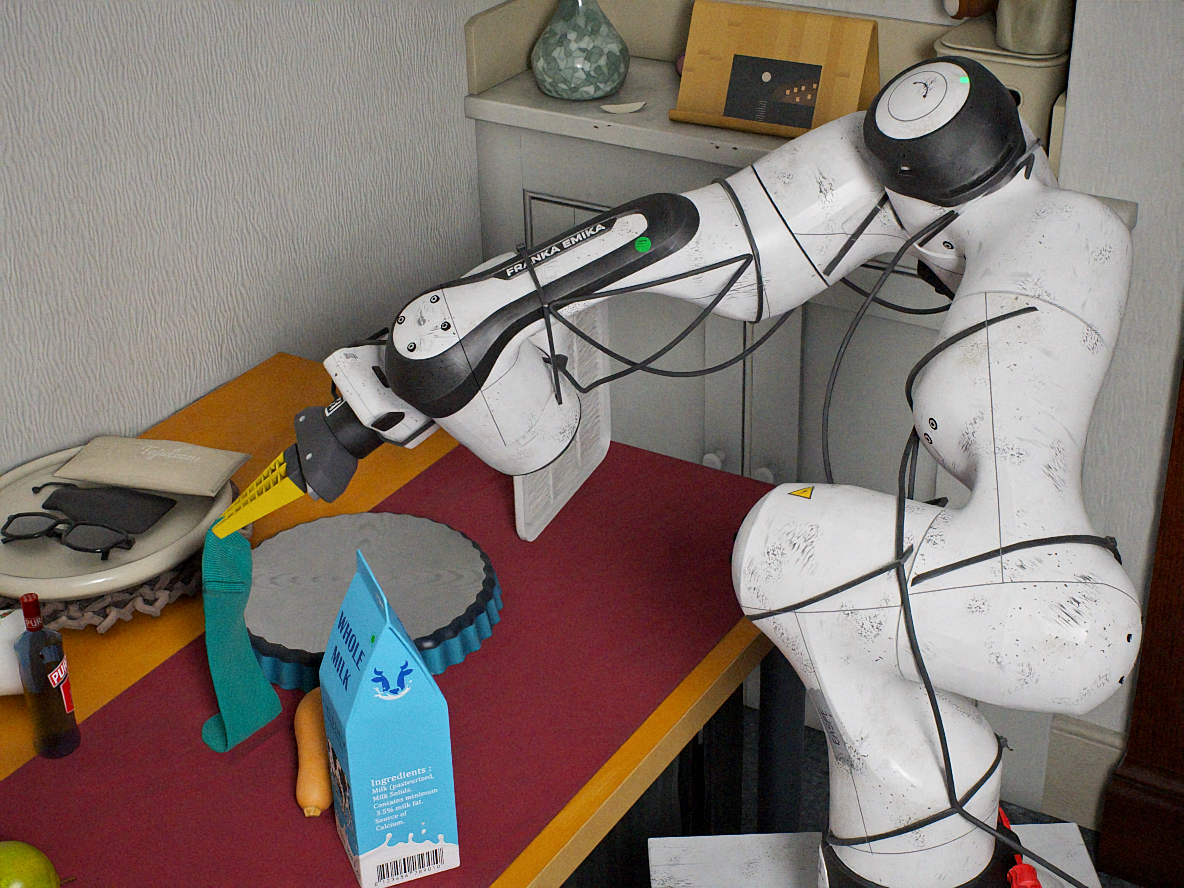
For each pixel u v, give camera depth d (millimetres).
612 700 1660
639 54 2723
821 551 1130
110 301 2091
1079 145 2190
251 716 1614
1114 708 2503
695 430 2671
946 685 1120
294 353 2400
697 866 1429
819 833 1459
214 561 1546
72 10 1944
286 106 2272
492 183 2661
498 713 1648
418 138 2523
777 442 2588
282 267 2338
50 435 2060
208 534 1550
